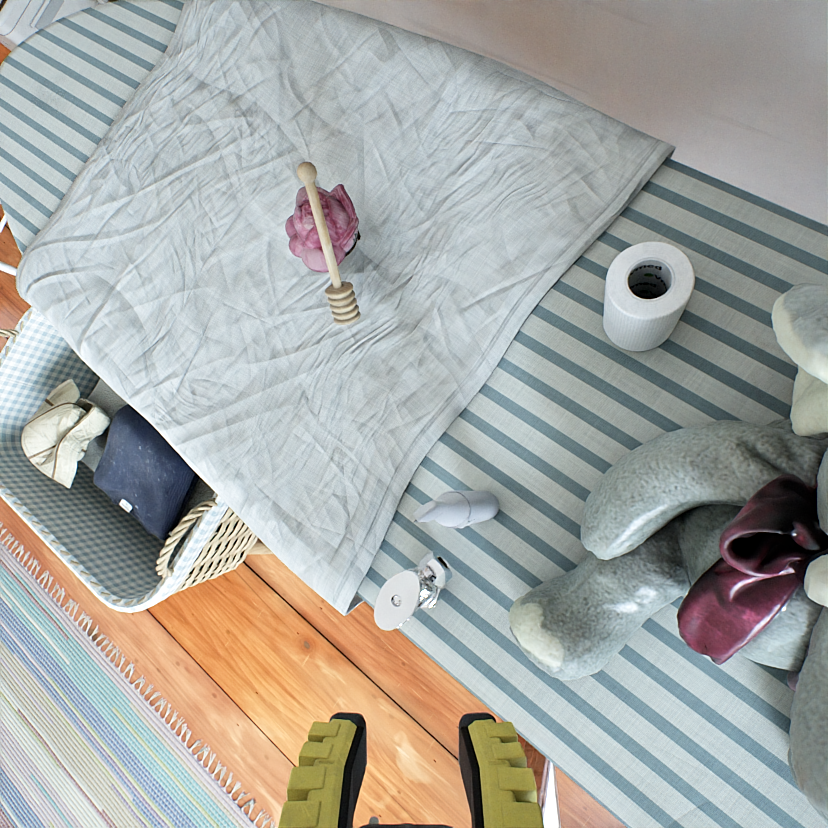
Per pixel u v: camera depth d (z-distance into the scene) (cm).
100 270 51.4
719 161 63.7
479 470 38.4
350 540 39.6
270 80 48.4
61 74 57.4
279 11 48.7
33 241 54.1
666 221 36.8
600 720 34.0
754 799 31.1
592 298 37.6
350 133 45.0
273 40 48.7
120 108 54.0
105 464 80.6
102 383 90.2
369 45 45.0
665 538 30.2
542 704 35.1
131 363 48.5
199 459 44.8
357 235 40.9
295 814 16.3
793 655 25.1
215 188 48.6
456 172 41.7
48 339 88.7
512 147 40.6
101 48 56.0
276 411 43.6
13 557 163.4
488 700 36.3
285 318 44.6
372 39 45.0
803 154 55.2
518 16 62.0
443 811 117.1
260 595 137.1
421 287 41.3
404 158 43.1
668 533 30.2
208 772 134.8
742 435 25.5
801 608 23.7
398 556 39.3
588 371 37.0
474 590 37.4
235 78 49.7
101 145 53.6
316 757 18.6
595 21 55.9
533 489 37.1
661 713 33.0
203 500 82.2
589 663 30.8
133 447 76.6
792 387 33.2
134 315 49.4
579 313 37.7
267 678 133.5
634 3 51.1
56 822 145.9
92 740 145.9
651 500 28.0
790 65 47.2
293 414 43.2
